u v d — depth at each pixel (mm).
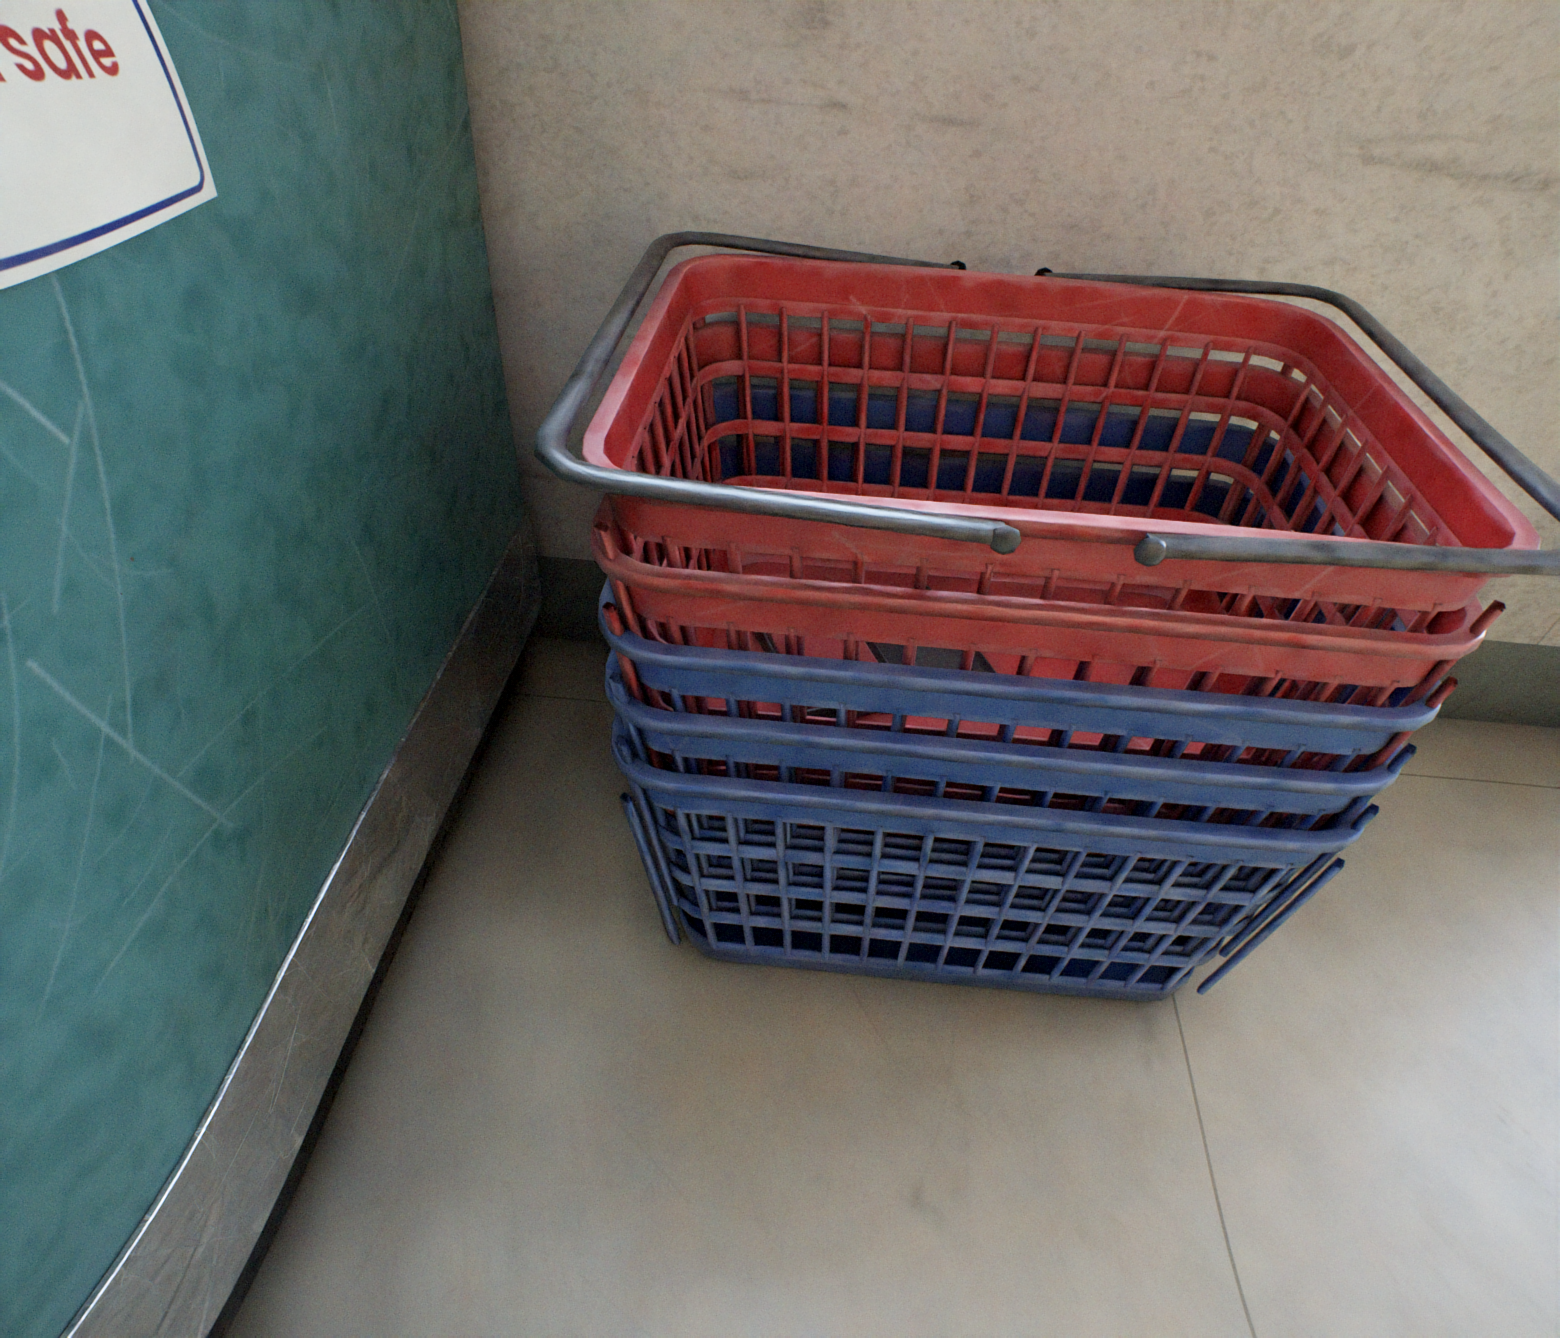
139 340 348
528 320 760
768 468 738
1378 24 587
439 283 615
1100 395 672
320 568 500
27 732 312
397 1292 519
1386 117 615
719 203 692
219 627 417
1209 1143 602
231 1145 444
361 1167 569
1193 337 645
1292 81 607
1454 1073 644
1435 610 422
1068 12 596
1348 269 677
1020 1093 626
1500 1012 682
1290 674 453
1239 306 632
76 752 335
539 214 707
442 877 738
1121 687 462
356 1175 565
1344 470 573
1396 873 777
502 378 747
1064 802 545
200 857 414
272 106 413
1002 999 679
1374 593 420
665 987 675
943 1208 568
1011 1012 672
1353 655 440
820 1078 630
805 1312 521
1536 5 585
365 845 571
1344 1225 567
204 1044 424
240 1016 452
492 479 744
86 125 319
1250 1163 592
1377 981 697
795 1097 619
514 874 744
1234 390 661
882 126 650
